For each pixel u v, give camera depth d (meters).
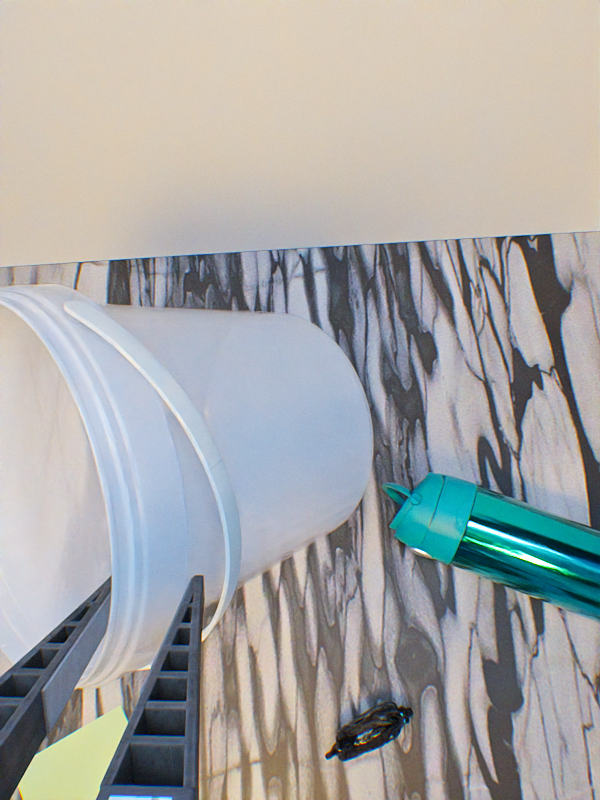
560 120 0.490
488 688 0.516
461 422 0.587
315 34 0.414
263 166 0.538
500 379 0.597
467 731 0.507
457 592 0.541
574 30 0.412
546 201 0.588
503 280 0.629
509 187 0.568
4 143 0.507
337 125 0.493
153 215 0.603
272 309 0.642
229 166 0.538
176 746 0.167
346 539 0.564
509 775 0.495
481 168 0.543
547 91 0.462
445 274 0.637
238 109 0.476
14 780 0.174
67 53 0.425
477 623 0.532
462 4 0.394
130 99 0.465
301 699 0.526
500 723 0.507
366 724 0.483
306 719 0.521
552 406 0.584
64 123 0.487
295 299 0.643
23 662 0.204
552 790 0.489
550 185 0.566
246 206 0.591
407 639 0.533
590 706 0.504
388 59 0.434
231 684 0.535
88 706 0.539
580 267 0.626
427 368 0.607
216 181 0.556
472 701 0.514
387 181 0.559
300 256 0.658
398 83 0.454
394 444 0.587
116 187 0.562
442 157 0.530
